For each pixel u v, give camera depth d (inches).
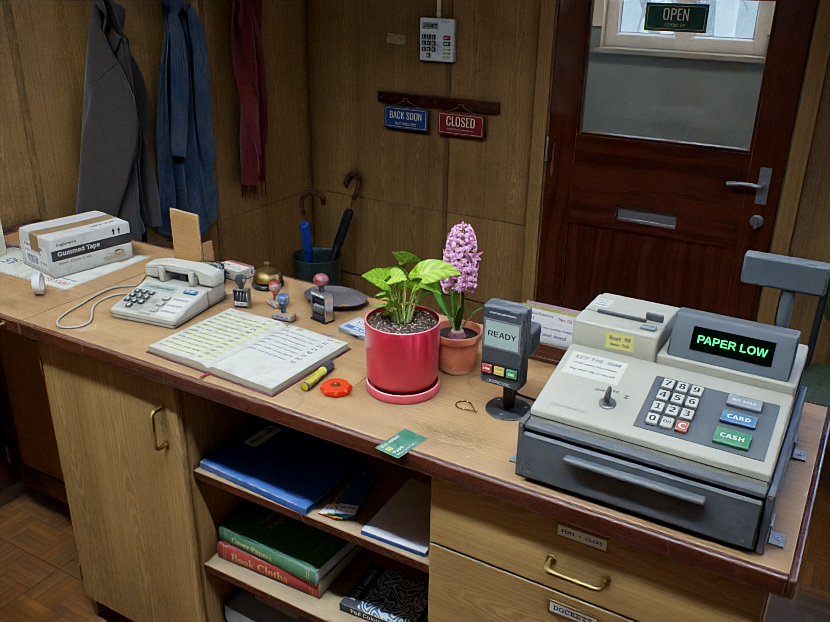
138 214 111.86
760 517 50.10
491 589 58.97
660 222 126.62
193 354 68.87
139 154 110.24
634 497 49.90
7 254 93.54
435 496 58.65
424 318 62.97
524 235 137.75
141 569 82.49
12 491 111.35
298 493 69.54
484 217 140.49
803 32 107.10
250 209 142.83
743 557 47.28
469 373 67.99
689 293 127.19
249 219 143.20
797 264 53.46
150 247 96.51
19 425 104.44
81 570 88.85
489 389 65.49
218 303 81.09
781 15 107.71
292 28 142.40
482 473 54.85
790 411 50.97
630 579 52.49
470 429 59.84
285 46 141.80
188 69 119.45
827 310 111.47
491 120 133.71
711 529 47.97
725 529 47.51
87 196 108.10
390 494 70.73
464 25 130.50
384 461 75.39
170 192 123.77
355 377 67.07
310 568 72.74
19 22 98.75
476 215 141.15
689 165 120.21
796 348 51.30
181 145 121.02
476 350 67.42
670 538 48.80
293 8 141.52
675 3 113.22
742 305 123.23
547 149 130.08
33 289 81.45
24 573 98.37
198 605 79.40
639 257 129.31
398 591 73.60
